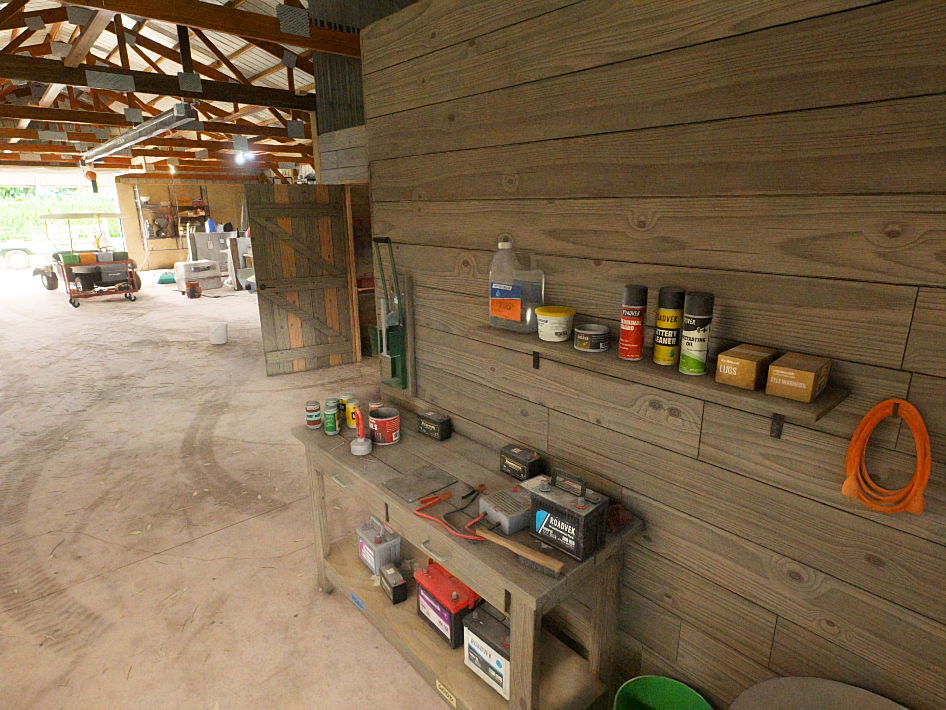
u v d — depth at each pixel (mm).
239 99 5468
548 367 1930
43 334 8065
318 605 2558
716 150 1361
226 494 3549
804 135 1213
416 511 1769
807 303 1272
